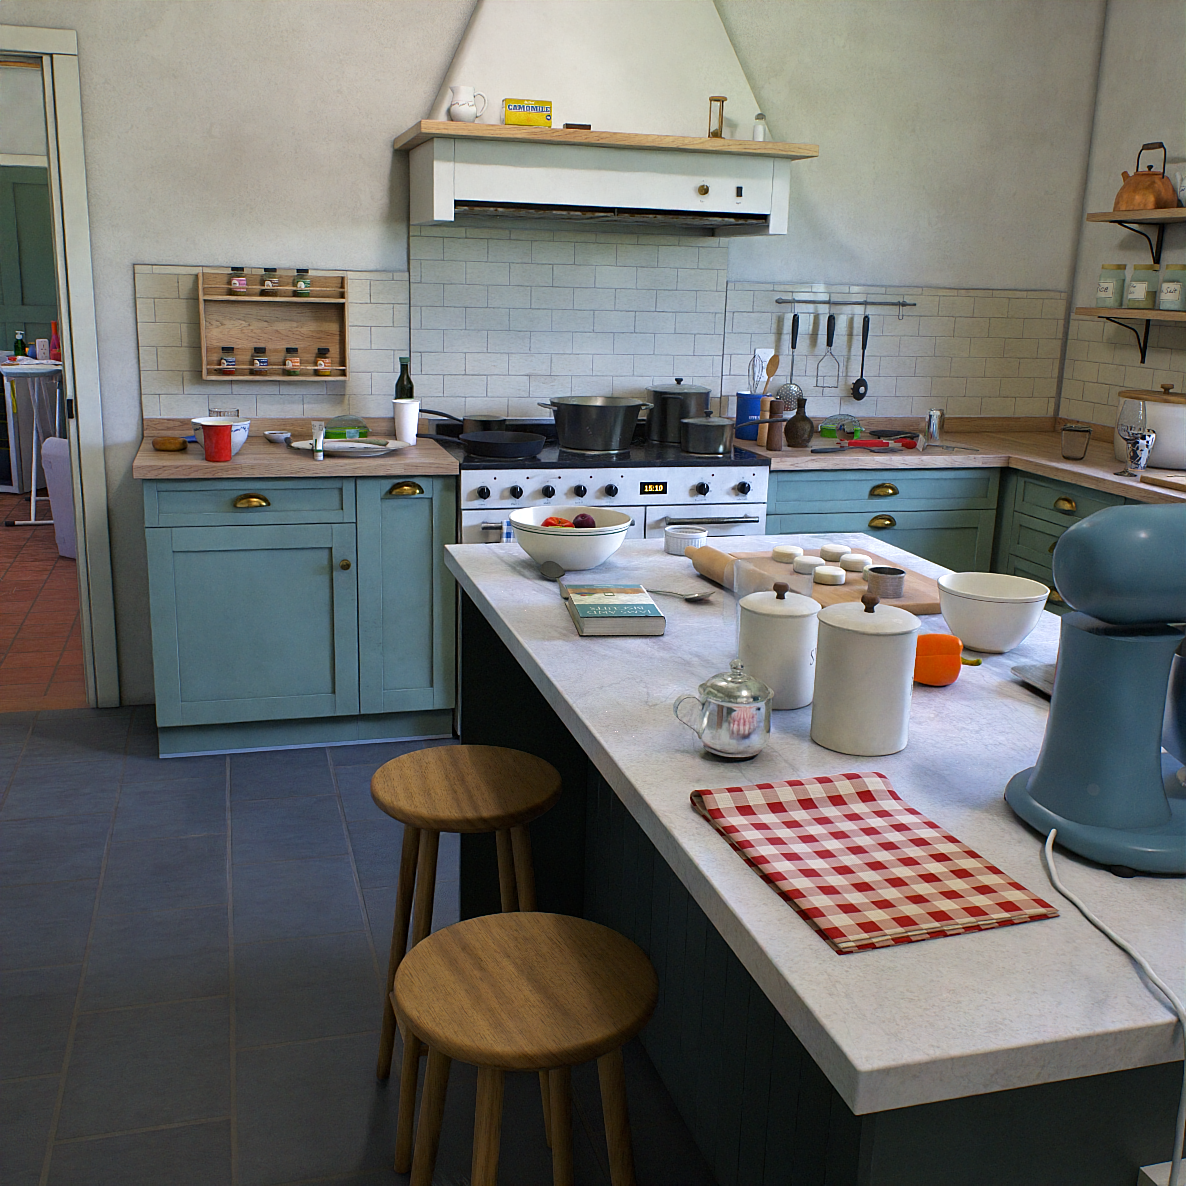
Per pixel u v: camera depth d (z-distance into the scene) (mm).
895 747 1538
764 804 1354
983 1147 1002
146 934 2841
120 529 4148
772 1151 1884
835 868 1224
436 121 3548
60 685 4471
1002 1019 991
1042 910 1153
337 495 3744
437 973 1532
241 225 4023
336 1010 2574
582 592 2135
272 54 3928
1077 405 4893
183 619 3709
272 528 3708
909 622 1512
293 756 3893
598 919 2766
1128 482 3767
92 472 4066
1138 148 4525
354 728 3995
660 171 3846
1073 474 3972
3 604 5483
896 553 2681
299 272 4045
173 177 3935
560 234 4300
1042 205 4782
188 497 3628
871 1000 1011
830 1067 968
